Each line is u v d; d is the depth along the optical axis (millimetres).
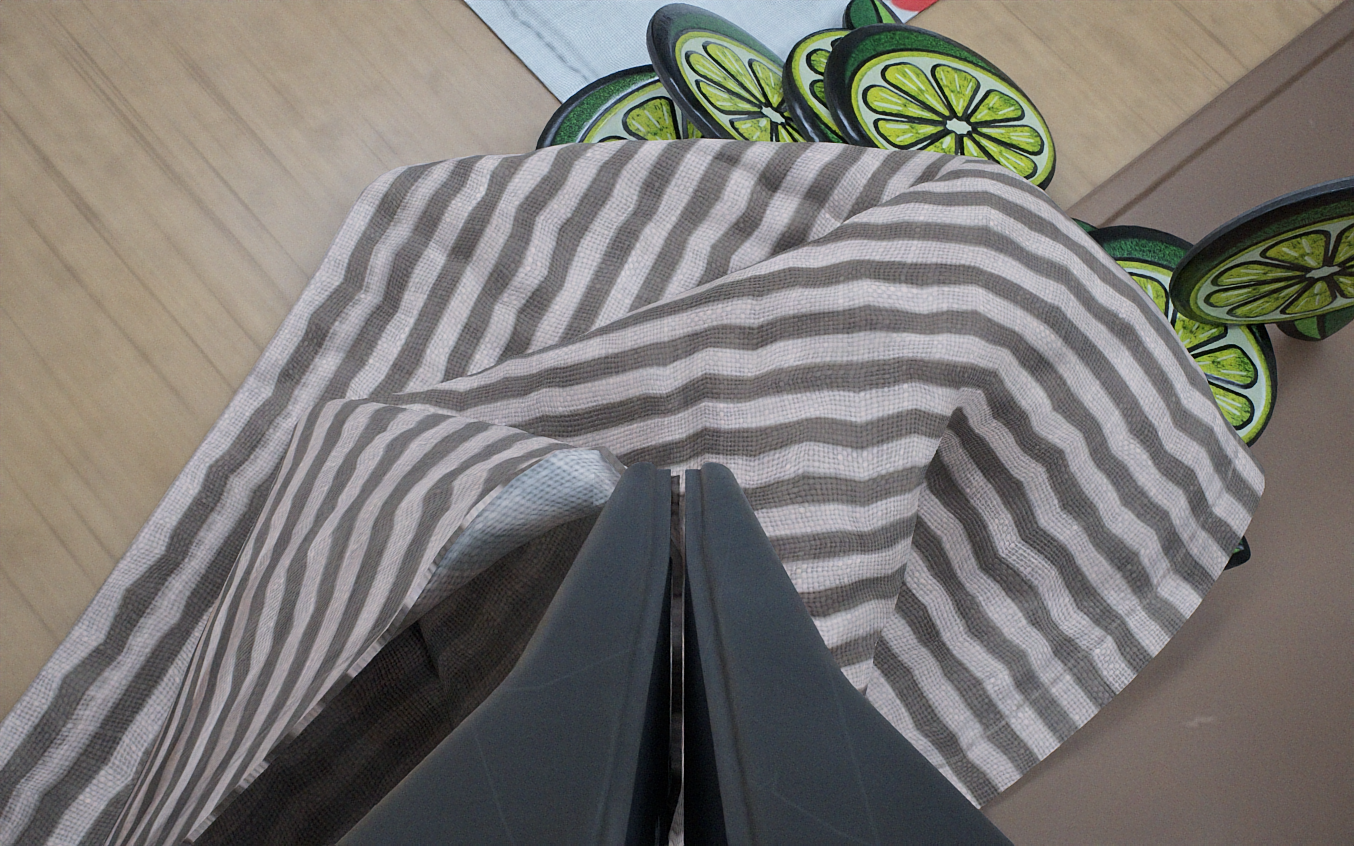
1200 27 275
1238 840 215
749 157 216
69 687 200
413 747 199
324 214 234
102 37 241
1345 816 218
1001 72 259
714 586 81
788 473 186
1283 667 226
